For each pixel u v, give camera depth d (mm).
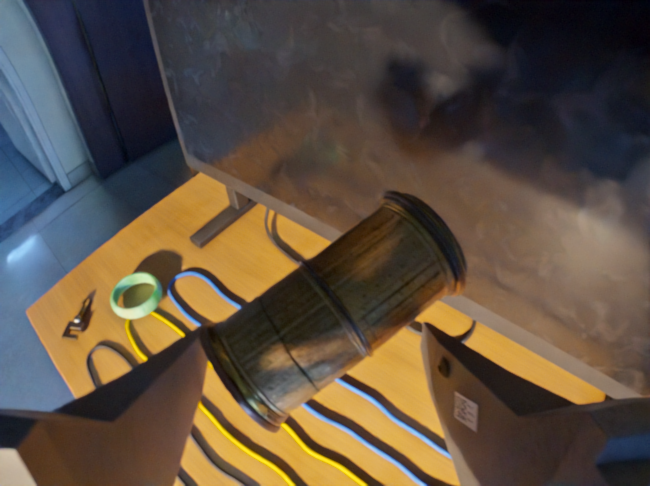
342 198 375
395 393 366
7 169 1808
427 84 241
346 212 384
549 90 186
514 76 196
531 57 181
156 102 1592
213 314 440
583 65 163
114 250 519
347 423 349
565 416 54
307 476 315
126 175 1604
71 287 476
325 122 325
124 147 1731
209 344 101
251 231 528
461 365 93
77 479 54
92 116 1409
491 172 251
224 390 377
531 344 322
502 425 73
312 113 328
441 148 267
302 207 428
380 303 103
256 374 98
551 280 267
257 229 530
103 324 434
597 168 192
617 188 189
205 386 380
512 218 261
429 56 226
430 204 307
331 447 334
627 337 239
